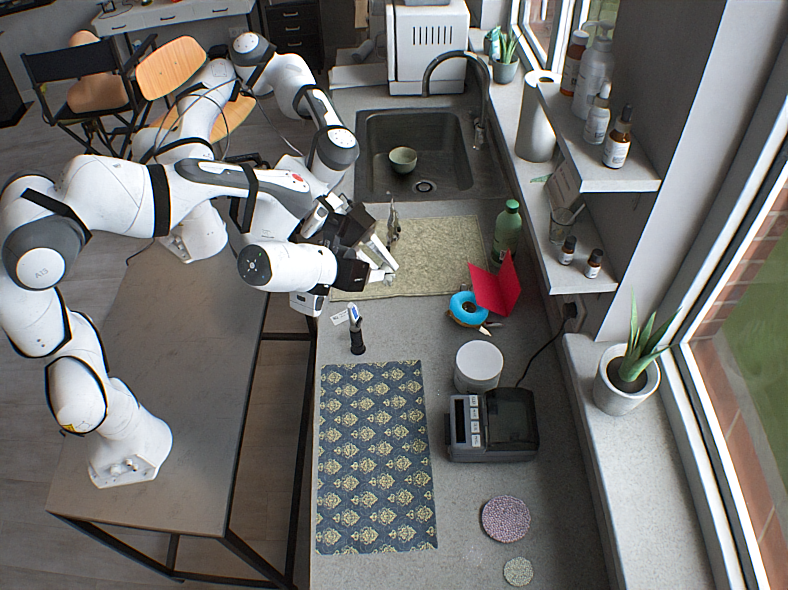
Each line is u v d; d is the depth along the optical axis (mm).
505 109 1629
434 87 1978
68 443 1143
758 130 642
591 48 775
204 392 1240
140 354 1309
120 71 2166
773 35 554
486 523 1015
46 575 1681
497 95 1684
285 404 2193
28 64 2089
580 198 1087
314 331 2205
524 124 1383
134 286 1455
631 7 772
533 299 1379
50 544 1763
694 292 881
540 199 1084
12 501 1861
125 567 1736
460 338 1306
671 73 686
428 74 1562
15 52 3679
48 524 1815
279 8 3458
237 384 1255
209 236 1488
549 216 1052
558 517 1022
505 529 1005
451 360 1267
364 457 1114
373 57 2237
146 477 1090
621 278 929
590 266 923
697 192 766
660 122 738
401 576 957
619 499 866
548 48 1465
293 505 1791
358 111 1945
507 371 1245
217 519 1046
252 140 3392
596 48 764
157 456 1106
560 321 1277
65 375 820
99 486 1071
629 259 891
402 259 1466
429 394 1210
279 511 1905
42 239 607
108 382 898
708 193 768
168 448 1139
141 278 1474
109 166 683
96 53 2079
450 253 1479
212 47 3825
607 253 987
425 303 1375
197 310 1398
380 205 1613
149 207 728
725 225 753
